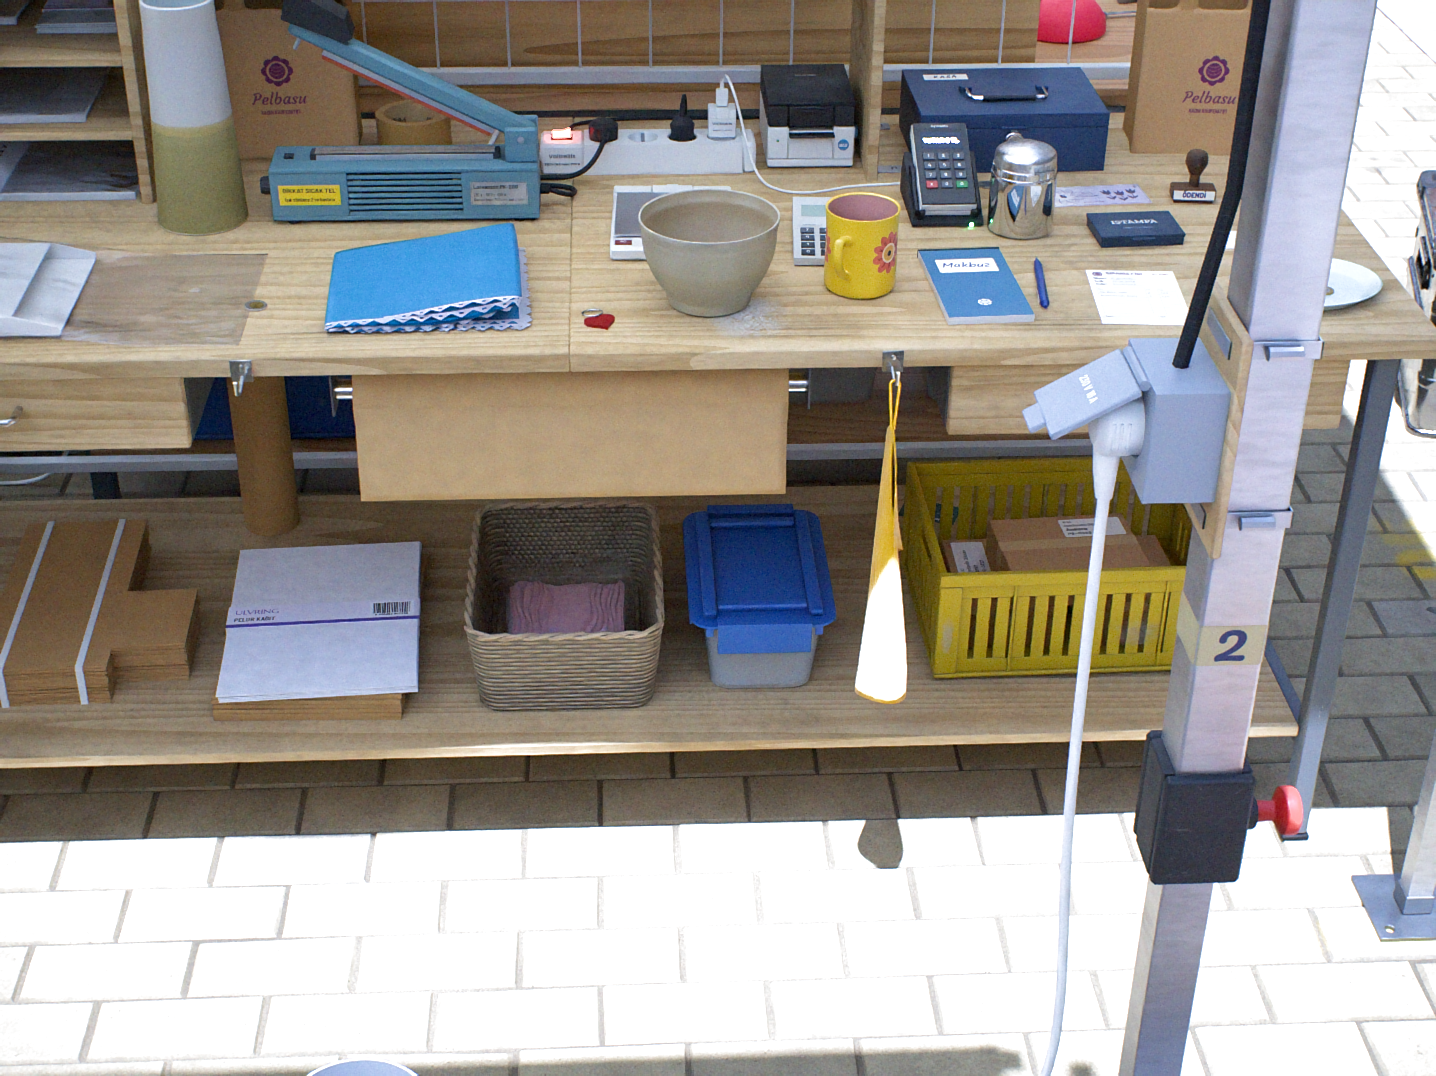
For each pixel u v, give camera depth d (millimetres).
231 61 2722
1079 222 2641
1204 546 1129
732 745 2663
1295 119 1012
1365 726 3000
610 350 2318
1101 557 1159
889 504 2371
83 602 2810
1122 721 2704
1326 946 2608
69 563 2893
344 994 2518
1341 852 2760
